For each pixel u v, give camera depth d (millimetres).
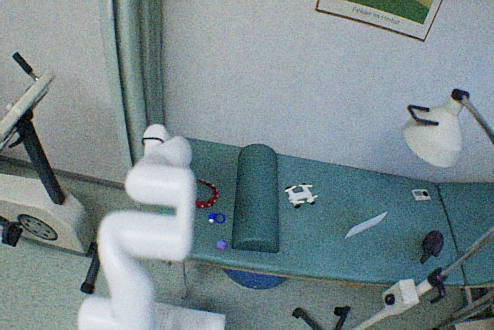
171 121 1503
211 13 1097
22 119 874
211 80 1315
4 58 1277
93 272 1482
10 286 1340
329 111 1368
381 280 1114
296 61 1210
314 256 1152
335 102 1330
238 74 1281
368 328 1538
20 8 1080
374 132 1423
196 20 1121
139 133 1136
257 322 1505
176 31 1160
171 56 1244
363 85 1251
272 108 1391
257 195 1198
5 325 1184
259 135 1514
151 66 1105
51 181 1117
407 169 1573
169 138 912
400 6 972
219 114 1445
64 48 1235
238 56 1221
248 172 1291
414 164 1542
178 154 765
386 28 1043
